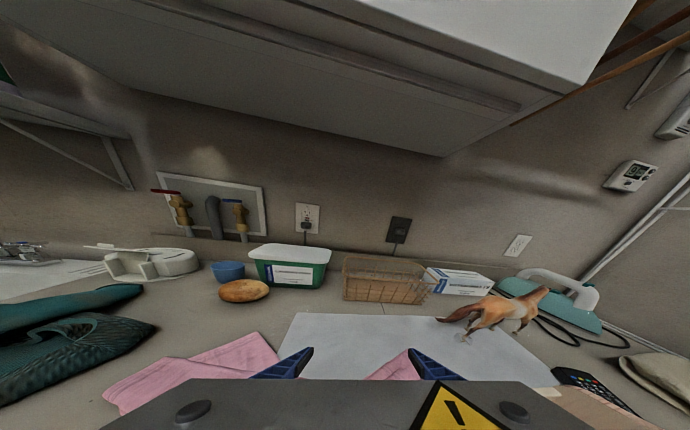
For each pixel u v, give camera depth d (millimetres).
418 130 345
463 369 268
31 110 266
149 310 294
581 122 468
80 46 248
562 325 449
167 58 246
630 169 530
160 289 353
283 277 406
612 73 244
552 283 823
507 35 165
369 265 601
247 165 439
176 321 279
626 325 667
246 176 452
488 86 211
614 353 365
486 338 350
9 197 422
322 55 190
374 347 285
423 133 354
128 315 277
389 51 184
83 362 188
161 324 269
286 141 421
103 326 203
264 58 219
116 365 203
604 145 507
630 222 674
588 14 163
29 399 164
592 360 334
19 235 469
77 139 380
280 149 429
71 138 378
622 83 431
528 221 621
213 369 209
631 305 663
